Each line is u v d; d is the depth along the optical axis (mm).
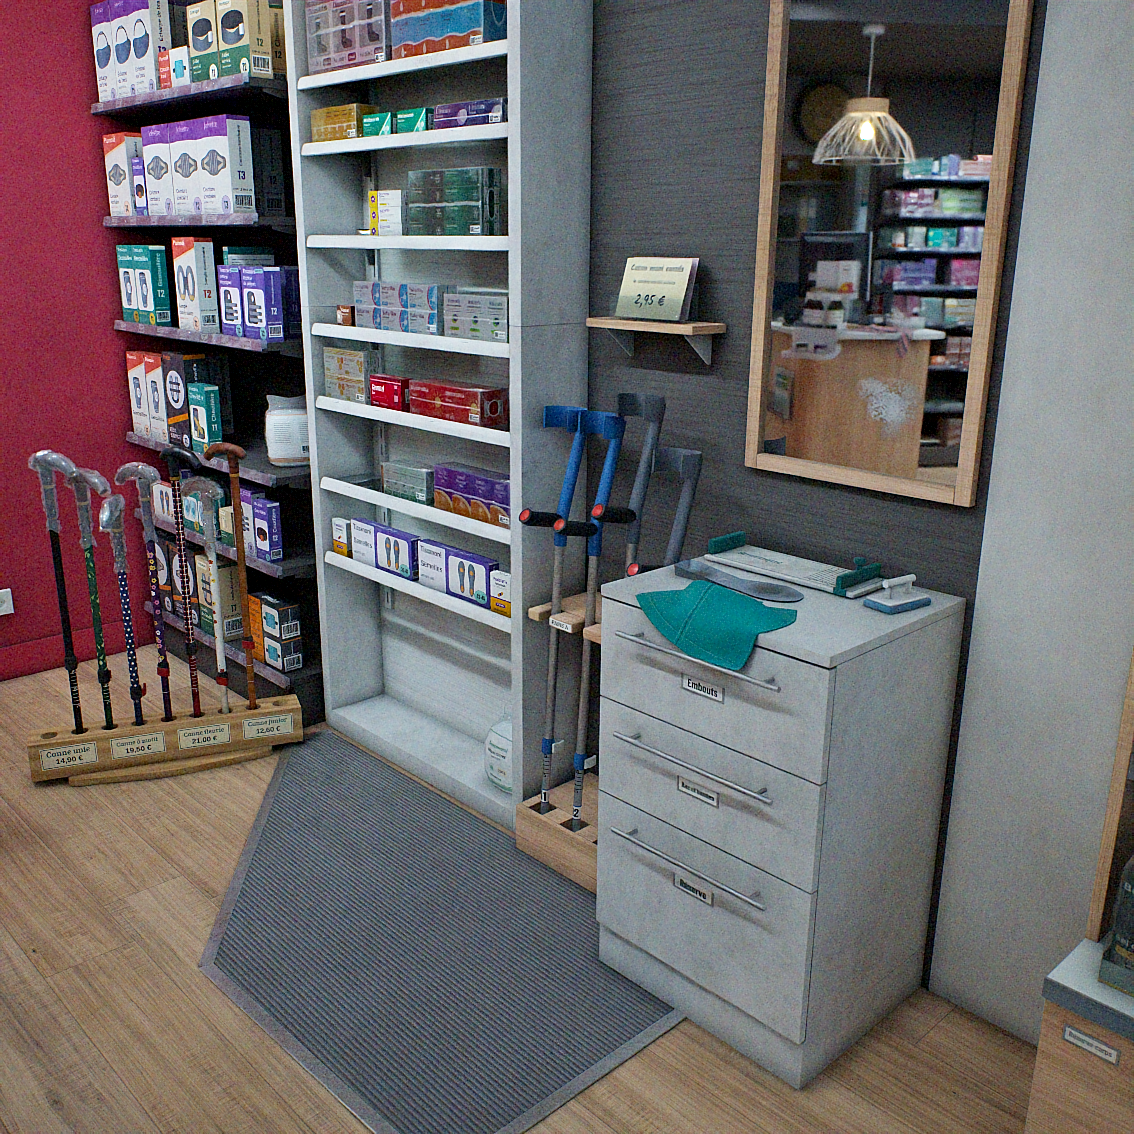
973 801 2045
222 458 3379
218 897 2487
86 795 2936
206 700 3546
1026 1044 2052
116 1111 1875
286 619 3296
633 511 2305
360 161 3011
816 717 1735
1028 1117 1586
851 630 1807
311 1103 1897
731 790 1898
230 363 3768
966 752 2036
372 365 2929
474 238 2459
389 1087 1929
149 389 3644
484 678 3058
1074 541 1817
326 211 2973
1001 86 1739
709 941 2010
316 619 3674
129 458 3829
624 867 2144
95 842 2708
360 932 2359
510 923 2395
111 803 2895
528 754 2696
